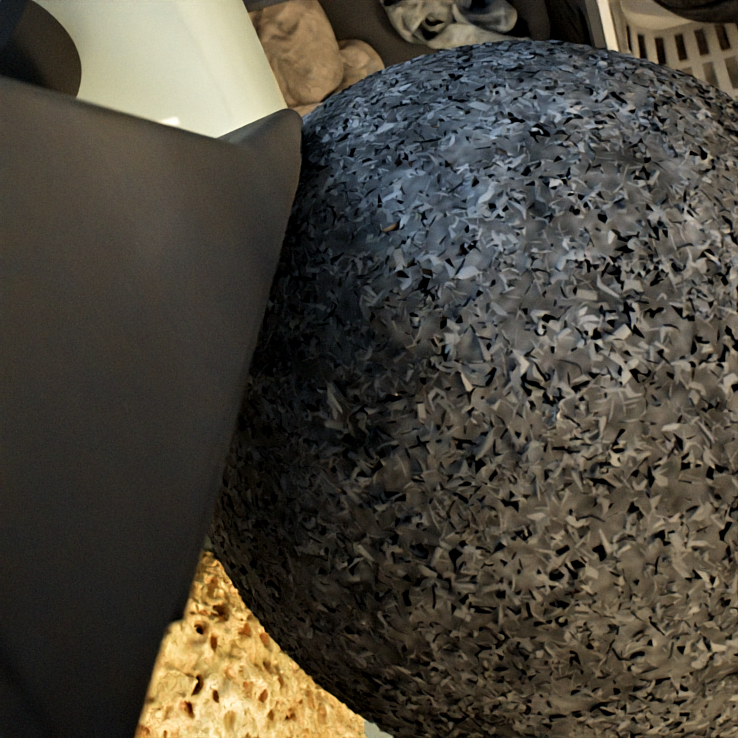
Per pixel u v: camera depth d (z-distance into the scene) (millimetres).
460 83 95
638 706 80
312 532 85
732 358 77
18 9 239
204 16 255
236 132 95
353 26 1224
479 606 79
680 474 75
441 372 79
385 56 1242
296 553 87
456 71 98
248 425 90
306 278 88
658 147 86
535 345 78
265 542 90
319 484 84
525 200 83
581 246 80
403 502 80
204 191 58
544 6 1182
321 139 99
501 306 79
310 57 1174
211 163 62
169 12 254
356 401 82
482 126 89
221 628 320
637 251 80
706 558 76
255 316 59
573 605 77
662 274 79
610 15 912
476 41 1143
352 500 82
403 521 80
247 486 90
